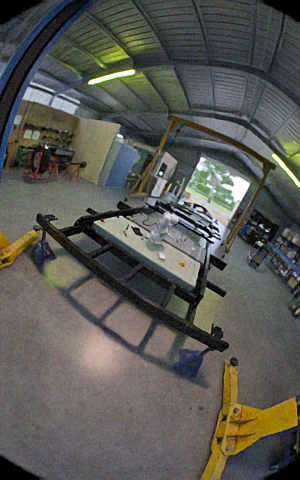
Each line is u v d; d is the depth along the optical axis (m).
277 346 1.826
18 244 1.417
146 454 0.366
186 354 1.363
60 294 1.382
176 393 0.936
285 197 6.347
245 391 1.020
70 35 0.972
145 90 3.810
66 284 1.525
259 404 0.839
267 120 3.123
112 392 0.799
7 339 0.720
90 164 5.441
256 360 1.478
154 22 0.892
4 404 0.296
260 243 5.185
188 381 1.075
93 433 0.440
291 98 1.437
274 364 1.440
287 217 8.605
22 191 2.717
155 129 7.925
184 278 1.562
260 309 2.751
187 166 10.632
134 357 1.158
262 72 1.445
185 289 1.528
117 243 1.710
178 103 4.431
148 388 0.924
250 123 4.084
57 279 1.515
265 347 1.750
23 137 3.573
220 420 0.676
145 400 0.816
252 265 5.409
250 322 2.231
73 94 3.914
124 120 6.970
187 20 0.751
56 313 1.186
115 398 0.761
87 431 0.439
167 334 1.528
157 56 2.018
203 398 0.923
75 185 4.535
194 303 1.387
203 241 5.059
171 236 2.352
